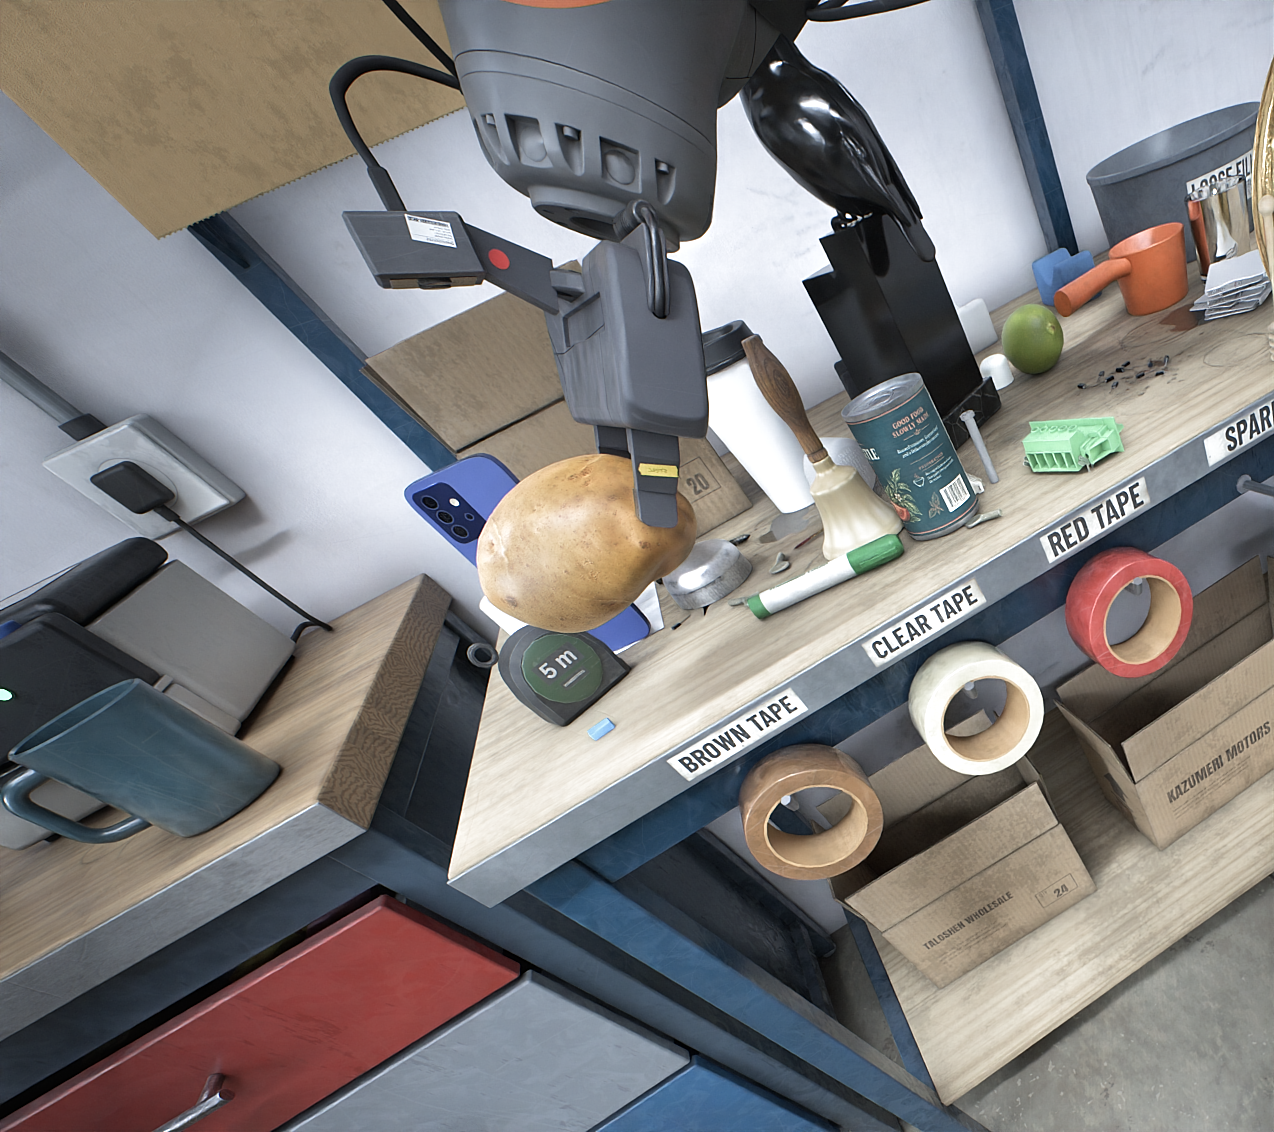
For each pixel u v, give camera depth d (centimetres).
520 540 37.2
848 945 153.4
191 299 70.3
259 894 56.5
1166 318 77.2
